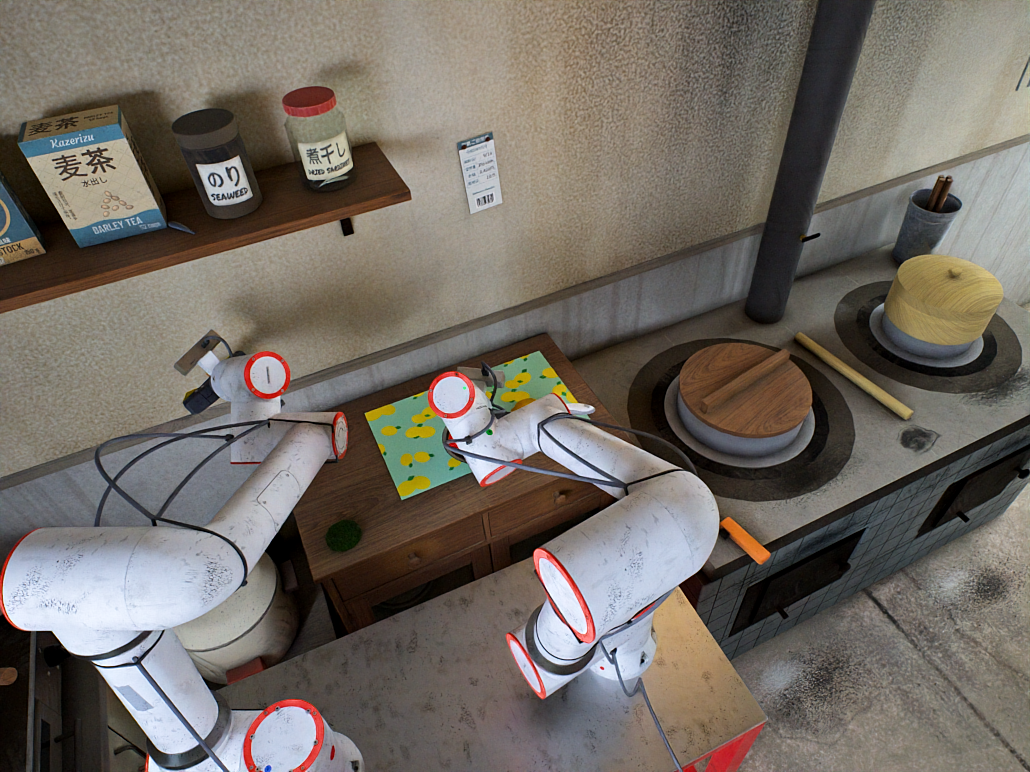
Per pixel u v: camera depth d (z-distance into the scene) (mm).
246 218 1093
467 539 1475
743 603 1670
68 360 1277
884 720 1836
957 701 1861
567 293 1727
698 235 1802
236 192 1069
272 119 1161
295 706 1039
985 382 1777
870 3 1381
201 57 1058
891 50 1676
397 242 1421
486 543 1517
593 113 1425
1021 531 2211
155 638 853
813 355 1875
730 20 1424
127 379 1354
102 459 1448
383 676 1277
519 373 1674
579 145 1461
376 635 1333
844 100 1527
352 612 1464
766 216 1870
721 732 1183
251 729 1018
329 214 1100
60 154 961
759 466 1618
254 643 1530
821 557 1664
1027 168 2288
